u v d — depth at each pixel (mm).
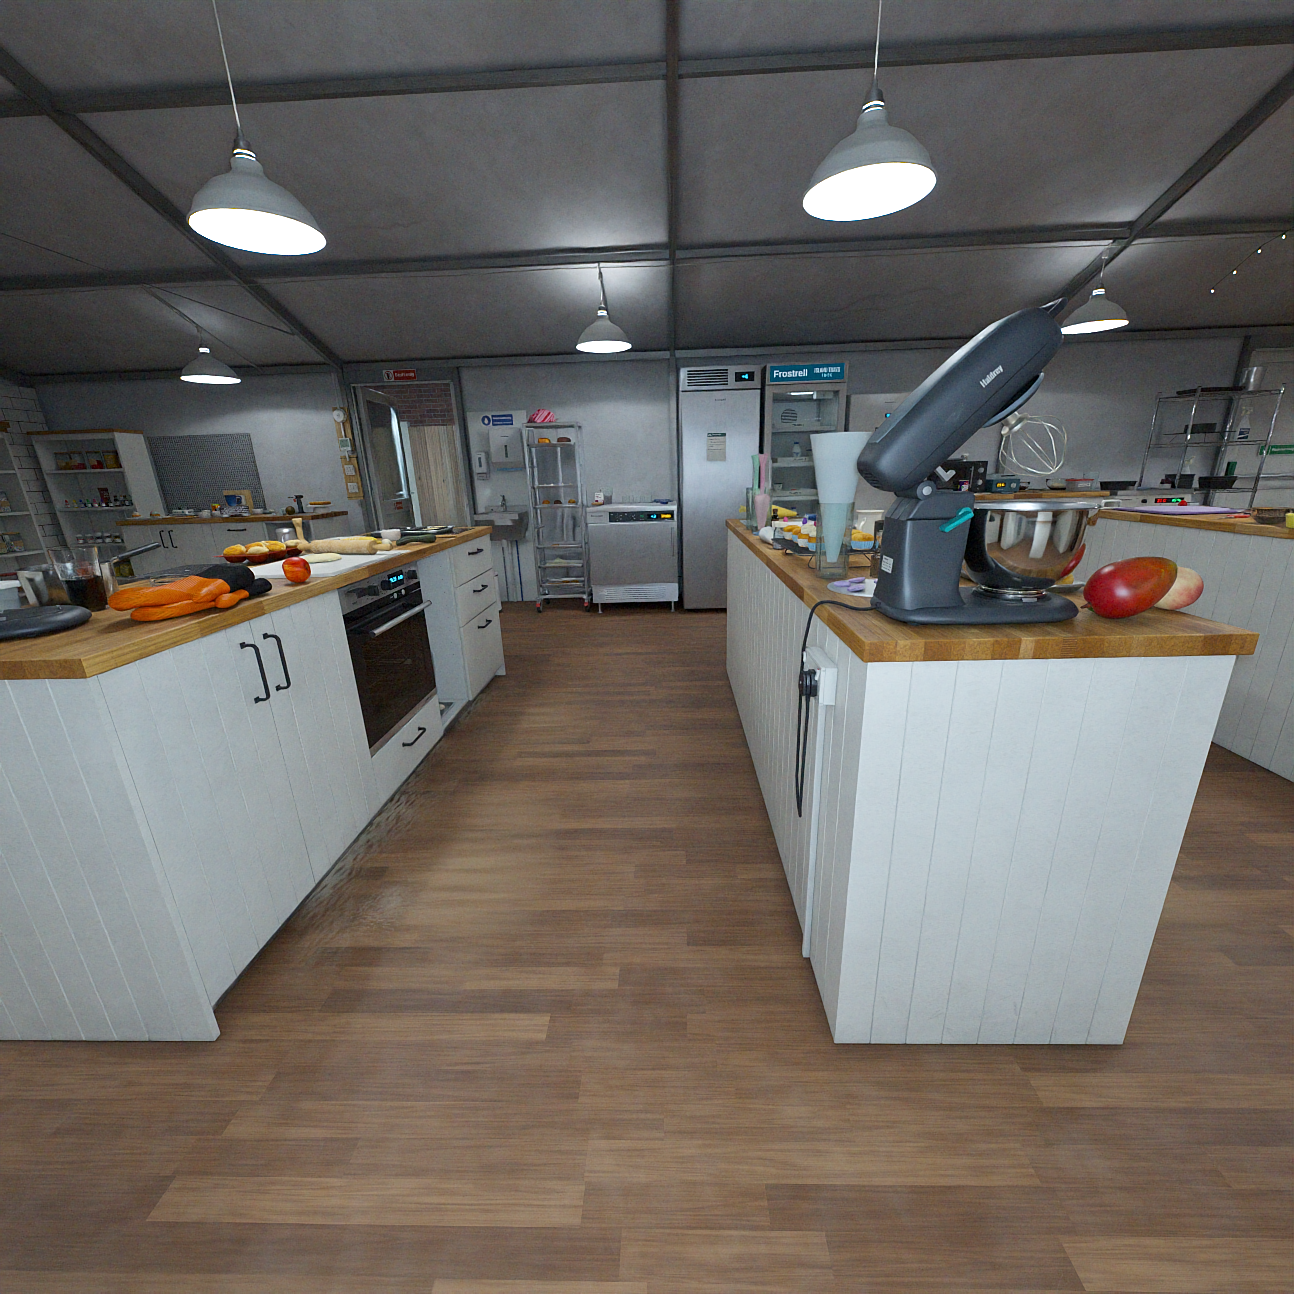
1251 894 1629
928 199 3472
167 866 1185
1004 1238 928
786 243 3828
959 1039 1232
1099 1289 868
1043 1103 1120
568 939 1550
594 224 3622
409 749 2280
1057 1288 870
